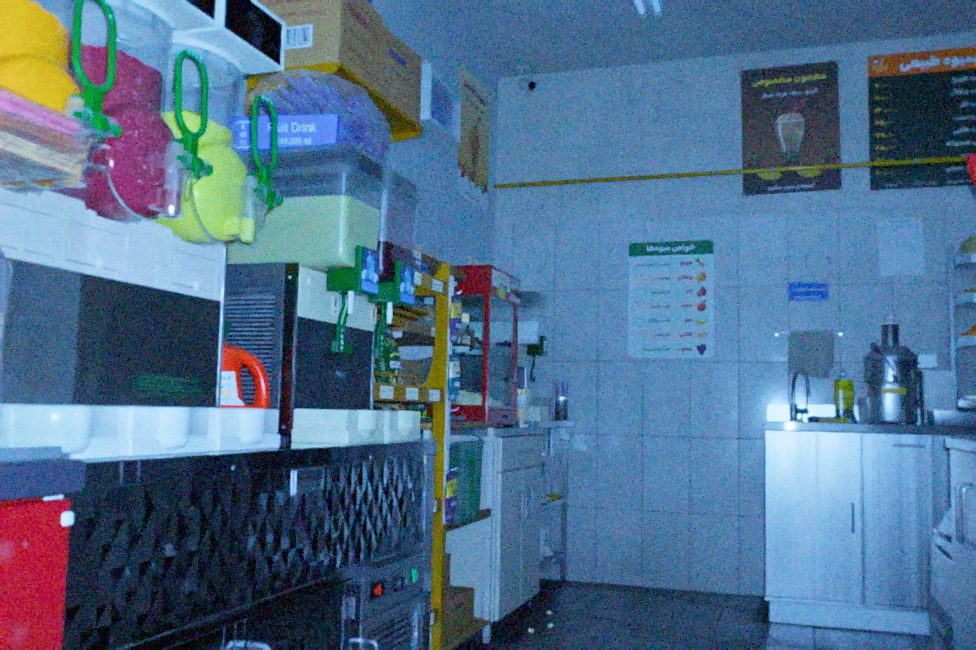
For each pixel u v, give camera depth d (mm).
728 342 4758
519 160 5235
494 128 5248
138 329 1419
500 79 5321
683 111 4956
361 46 2619
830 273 4628
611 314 4972
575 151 5132
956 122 4504
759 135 4811
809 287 4651
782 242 4719
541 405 5050
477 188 4946
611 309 4975
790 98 4778
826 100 4718
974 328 4205
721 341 4770
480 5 4372
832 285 4620
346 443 1811
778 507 4004
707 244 4836
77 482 928
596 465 4922
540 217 5161
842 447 3943
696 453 4757
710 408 4756
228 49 1550
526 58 5019
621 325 4948
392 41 2836
